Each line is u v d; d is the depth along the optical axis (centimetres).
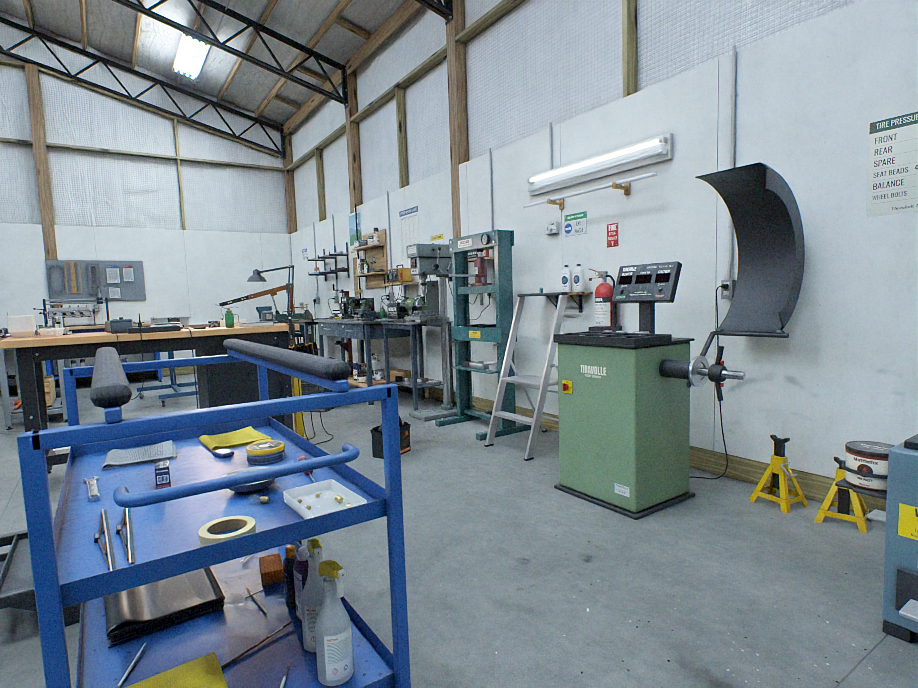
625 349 254.0
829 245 255.5
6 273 740.6
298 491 130.8
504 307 412.4
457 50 496.8
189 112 866.7
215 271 890.8
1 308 739.9
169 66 805.6
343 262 760.8
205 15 660.2
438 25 532.9
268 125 924.8
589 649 163.5
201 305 882.0
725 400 305.1
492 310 480.0
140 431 88.4
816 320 262.8
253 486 133.3
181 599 157.0
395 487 116.3
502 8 441.9
